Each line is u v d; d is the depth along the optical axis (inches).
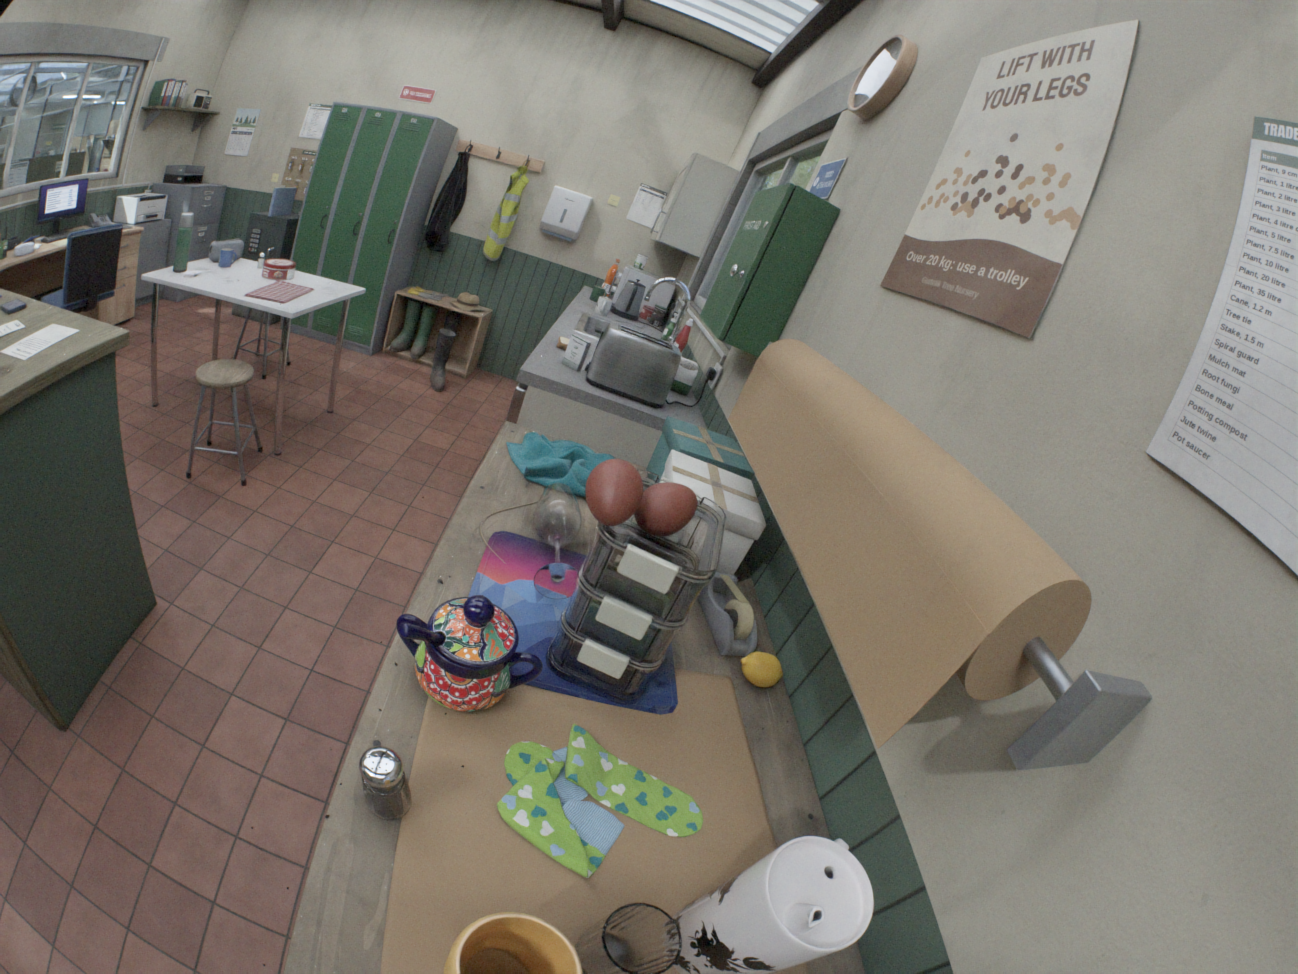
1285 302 5.90
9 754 13.77
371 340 125.38
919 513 15.54
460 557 28.47
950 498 14.93
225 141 95.32
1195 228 9.46
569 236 129.06
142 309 92.49
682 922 14.07
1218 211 8.16
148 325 87.82
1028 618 11.14
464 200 122.77
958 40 25.84
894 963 13.59
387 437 97.72
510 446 42.09
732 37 92.88
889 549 16.34
